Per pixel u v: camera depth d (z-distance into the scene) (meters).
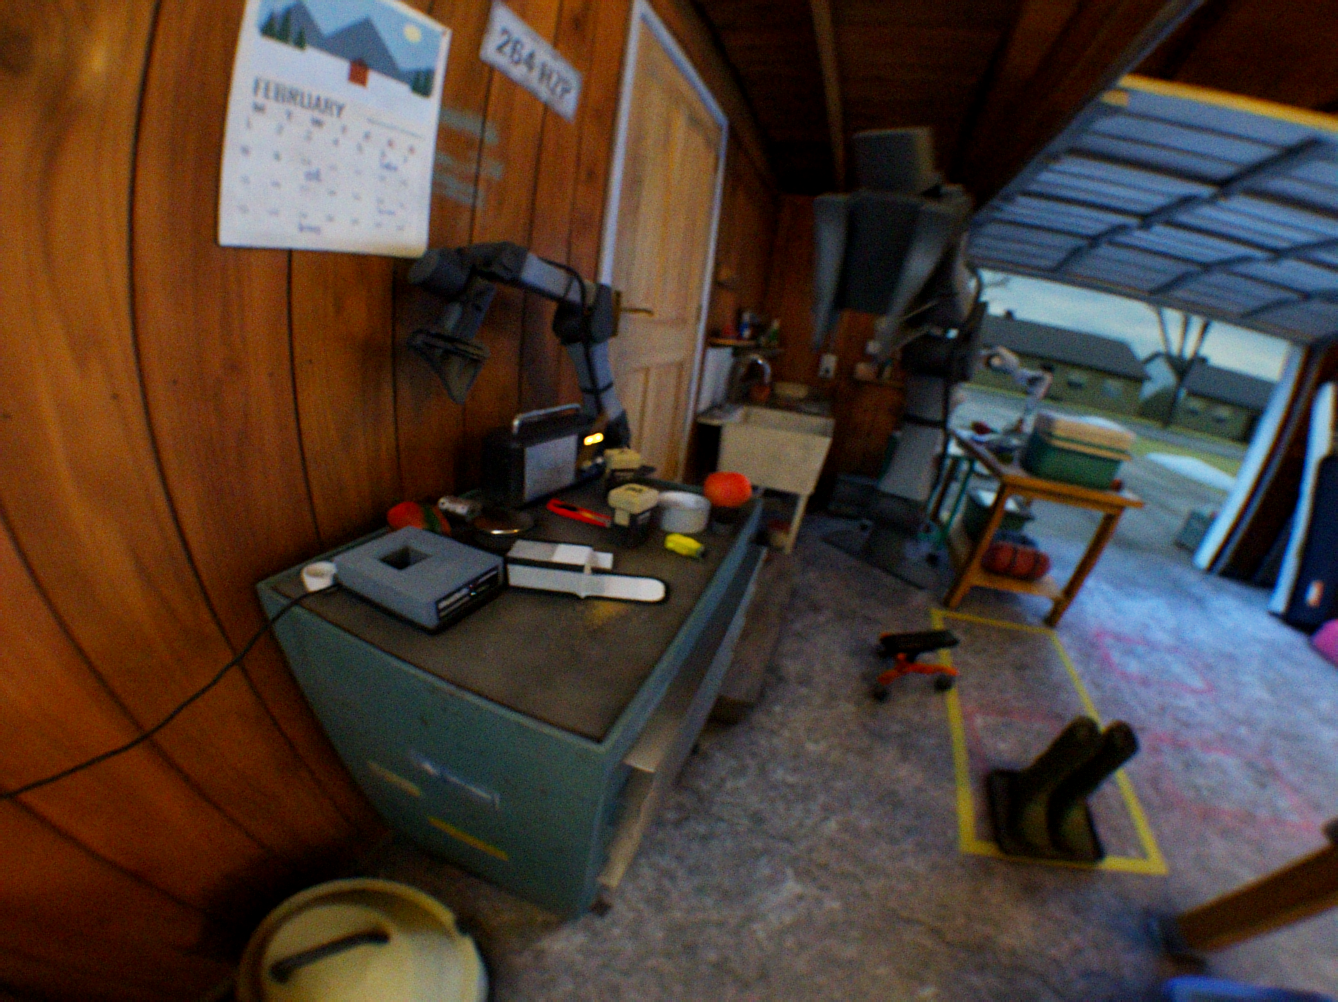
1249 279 1.396
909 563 0.676
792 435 2.081
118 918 0.284
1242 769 0.819
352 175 0.470
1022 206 1.649
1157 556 2.611
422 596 0.448
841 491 3.112
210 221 0.352
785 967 0.578
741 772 1.159
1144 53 0.447
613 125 0.927
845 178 2.722
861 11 0.936
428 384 0.722
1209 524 2.503
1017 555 1.930
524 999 0.504
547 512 0.811
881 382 2.951
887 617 1.970
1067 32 0.709
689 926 0.691
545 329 0.966
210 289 0.383
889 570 0.655
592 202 0.967
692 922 0.701
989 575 2.012
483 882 0.772
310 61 0.345
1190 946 0.379
